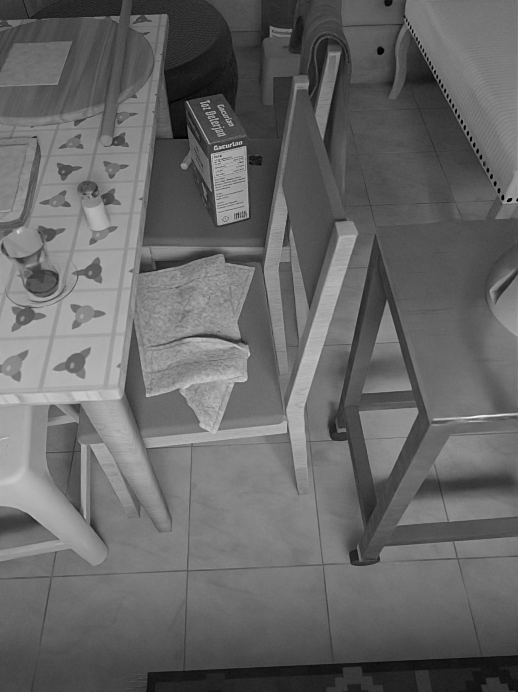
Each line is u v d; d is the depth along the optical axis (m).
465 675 1.173
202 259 1.269
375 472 1.452
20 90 1.161
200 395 1.052
